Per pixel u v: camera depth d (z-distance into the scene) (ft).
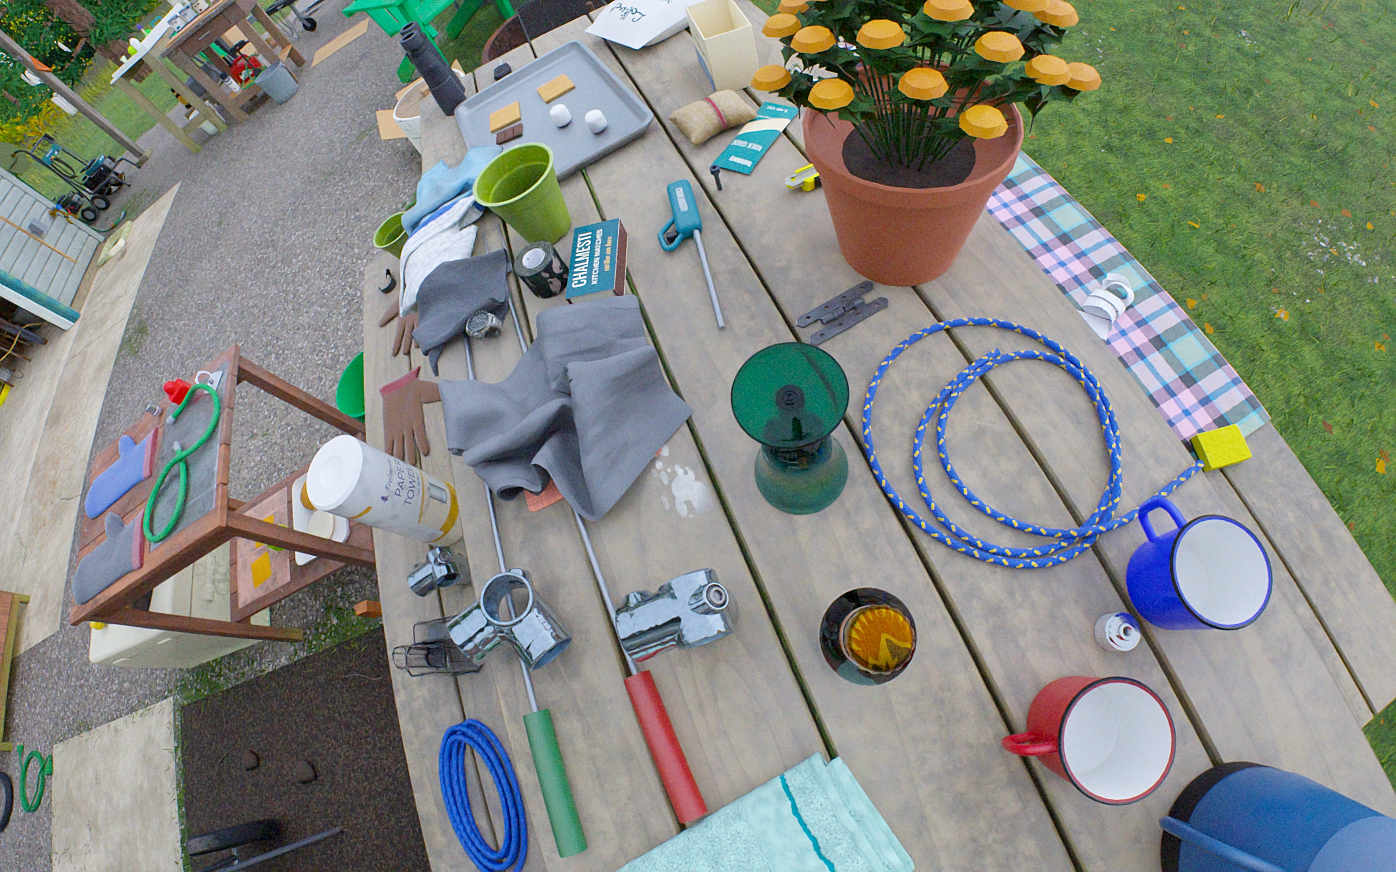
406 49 2.723
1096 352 1.561
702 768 1.352
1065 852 1.046
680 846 1.217
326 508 2.183
